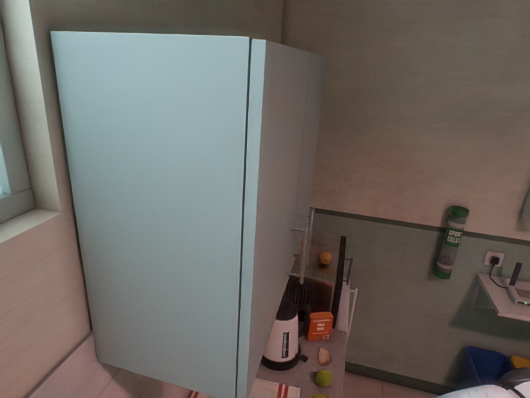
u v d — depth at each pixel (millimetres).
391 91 1757
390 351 2262
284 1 1753
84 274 595
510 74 1597
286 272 884
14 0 437
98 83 466
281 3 1699
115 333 624
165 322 580
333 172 1976
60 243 543
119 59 446
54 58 472
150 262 545
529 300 1666
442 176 1825
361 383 2326
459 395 521
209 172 465
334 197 2023
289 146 651
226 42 403
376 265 2090
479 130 1708
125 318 604
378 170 1904
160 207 505
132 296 581
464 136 1734
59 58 470
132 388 811
